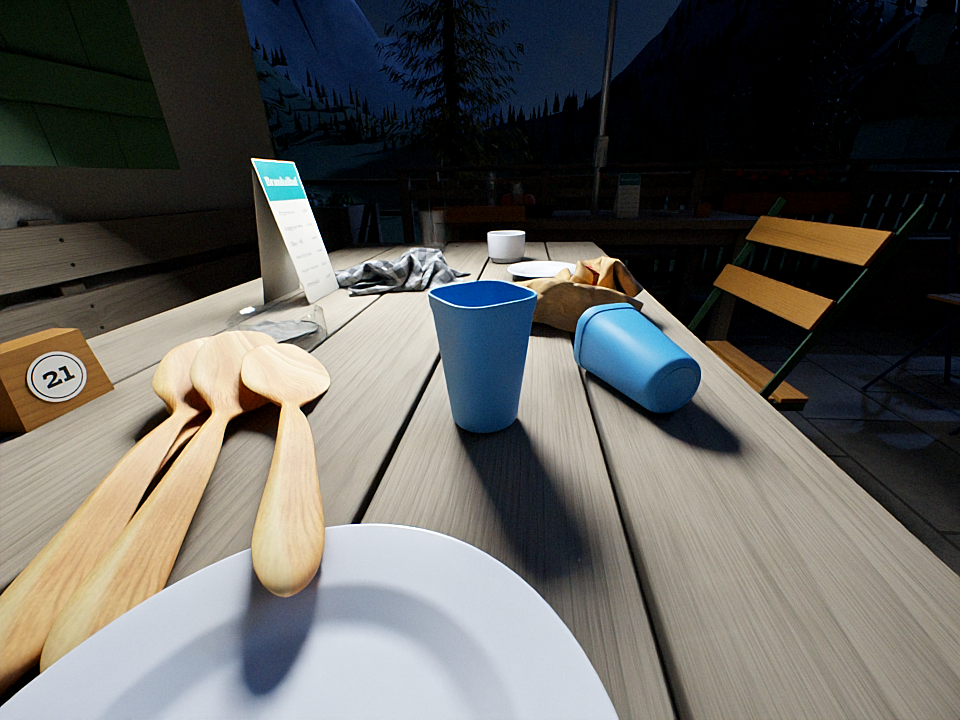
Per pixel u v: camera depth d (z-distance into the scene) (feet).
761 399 1.071
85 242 2.804
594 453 0.869
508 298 0.949
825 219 9.959
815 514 0.702
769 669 0.482
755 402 1.057
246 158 4.631
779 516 0.699
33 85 2.259
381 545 0.583
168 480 0.680
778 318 9.316
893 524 0.680
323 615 0.517
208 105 4.065
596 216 6.696
